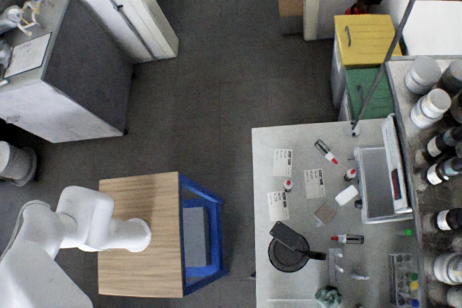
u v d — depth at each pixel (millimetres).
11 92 1310
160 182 1064
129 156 2013
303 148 868
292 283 755
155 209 1035
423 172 426
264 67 2016
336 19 1357
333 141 856
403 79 481
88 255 1844
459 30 795
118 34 1921
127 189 1083
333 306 681
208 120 1973
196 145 1934
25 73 1262
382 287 699
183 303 1630
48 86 1290
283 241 692
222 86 2034
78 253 1863
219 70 2082
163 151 1970
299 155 864
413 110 444
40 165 2171
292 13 1843
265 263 787
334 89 1711
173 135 1992
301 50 2002
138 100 2147
